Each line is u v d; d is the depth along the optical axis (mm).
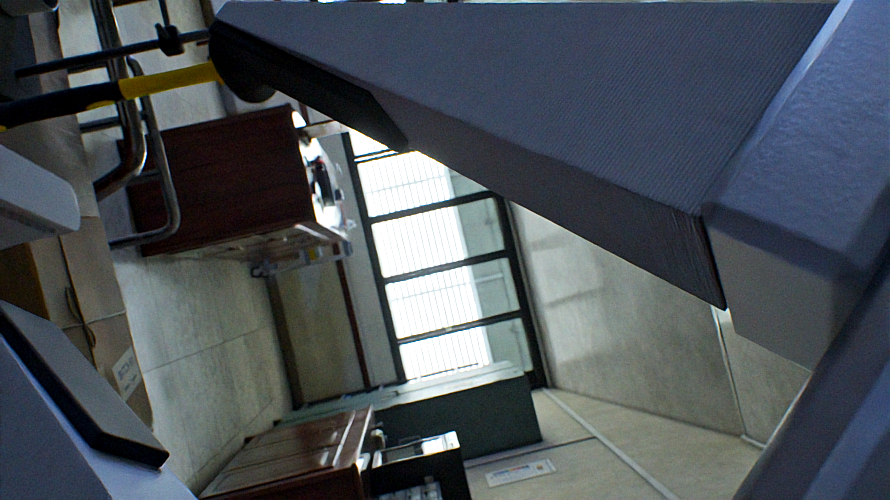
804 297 56
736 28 65
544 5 77
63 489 76
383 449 4476
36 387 85
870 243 51
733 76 63
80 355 101
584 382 6528
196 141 4020
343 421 4849
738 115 61
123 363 906
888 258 53
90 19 4049
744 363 4215
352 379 7236
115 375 875
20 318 98
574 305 6364
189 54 6259
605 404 6105
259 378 6025
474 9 81
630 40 70
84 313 833
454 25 81
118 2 4466
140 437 87
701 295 74
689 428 4925
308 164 4211
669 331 4992
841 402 50
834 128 54
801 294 56
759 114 60
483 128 73
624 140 65
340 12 92
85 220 894
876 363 50
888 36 56
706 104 63
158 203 4004
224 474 4096
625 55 69
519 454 5173
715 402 4663
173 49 921
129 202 3989
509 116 72
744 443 4382
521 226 7141
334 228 4971
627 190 63
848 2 59
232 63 762
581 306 6233
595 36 72
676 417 5158
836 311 56
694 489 3846
